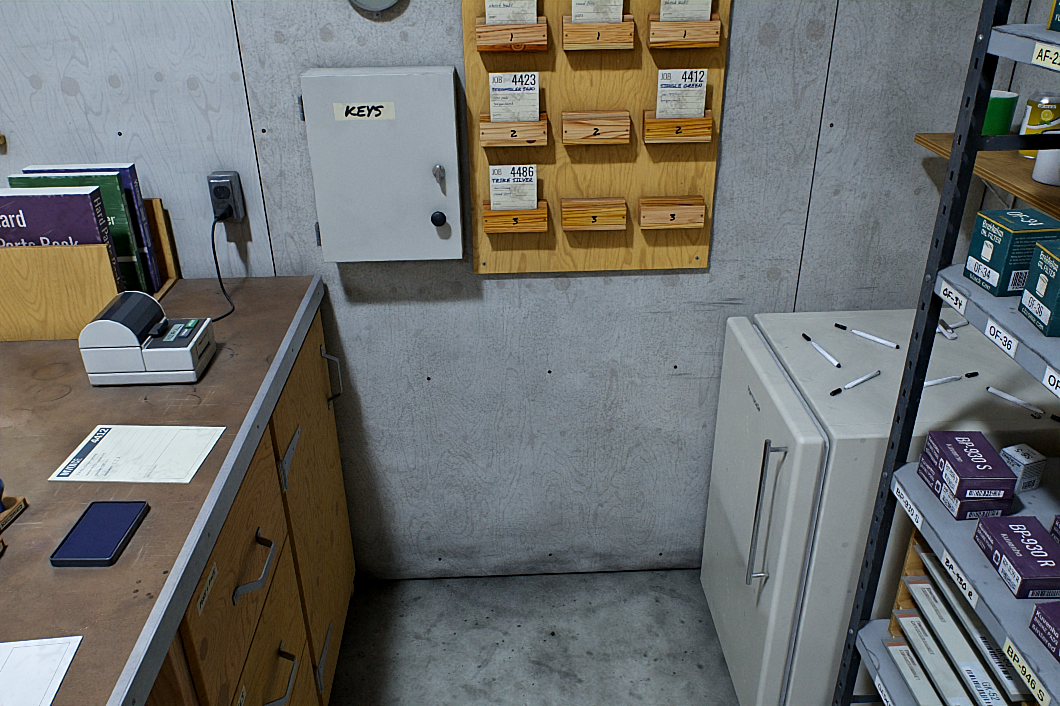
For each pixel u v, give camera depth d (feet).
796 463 4.987
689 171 6.100
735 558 6.352
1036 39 3.303
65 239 5.182
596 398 6.994
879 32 5.765
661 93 5.734
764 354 5.842
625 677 6.802
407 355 6.741
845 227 6.397
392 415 6.988
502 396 6.948
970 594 3.882
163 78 5.711
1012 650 3.569
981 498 4.216
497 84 5.663
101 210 5.212
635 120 5.918
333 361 6.738
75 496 3.942
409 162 5.709
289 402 5.364
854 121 6.035
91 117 5.807
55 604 3.323
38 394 4.792
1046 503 4.382
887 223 6.397
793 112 5.990
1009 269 3.762
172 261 6.178
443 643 7.142
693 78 5.698
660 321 6.696
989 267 3.850
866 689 5.872
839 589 5.438
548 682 6.767
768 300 6.651
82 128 5.838
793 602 5.474
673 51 5.719
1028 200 4.680
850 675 5.484
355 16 5.586
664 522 7.612
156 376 4.821
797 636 5.648
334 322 6.584
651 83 5.808
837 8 5.694
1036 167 4.833
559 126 5.916
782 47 5.786
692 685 6.724
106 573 3.477
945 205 3.995
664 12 5.500
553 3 5.550
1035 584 3.739
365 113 5.549
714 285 6.573
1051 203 4.493
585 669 6.879
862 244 6.466
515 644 7.123
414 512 7.448
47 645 3.126
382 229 5.915
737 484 6.236
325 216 5.855
